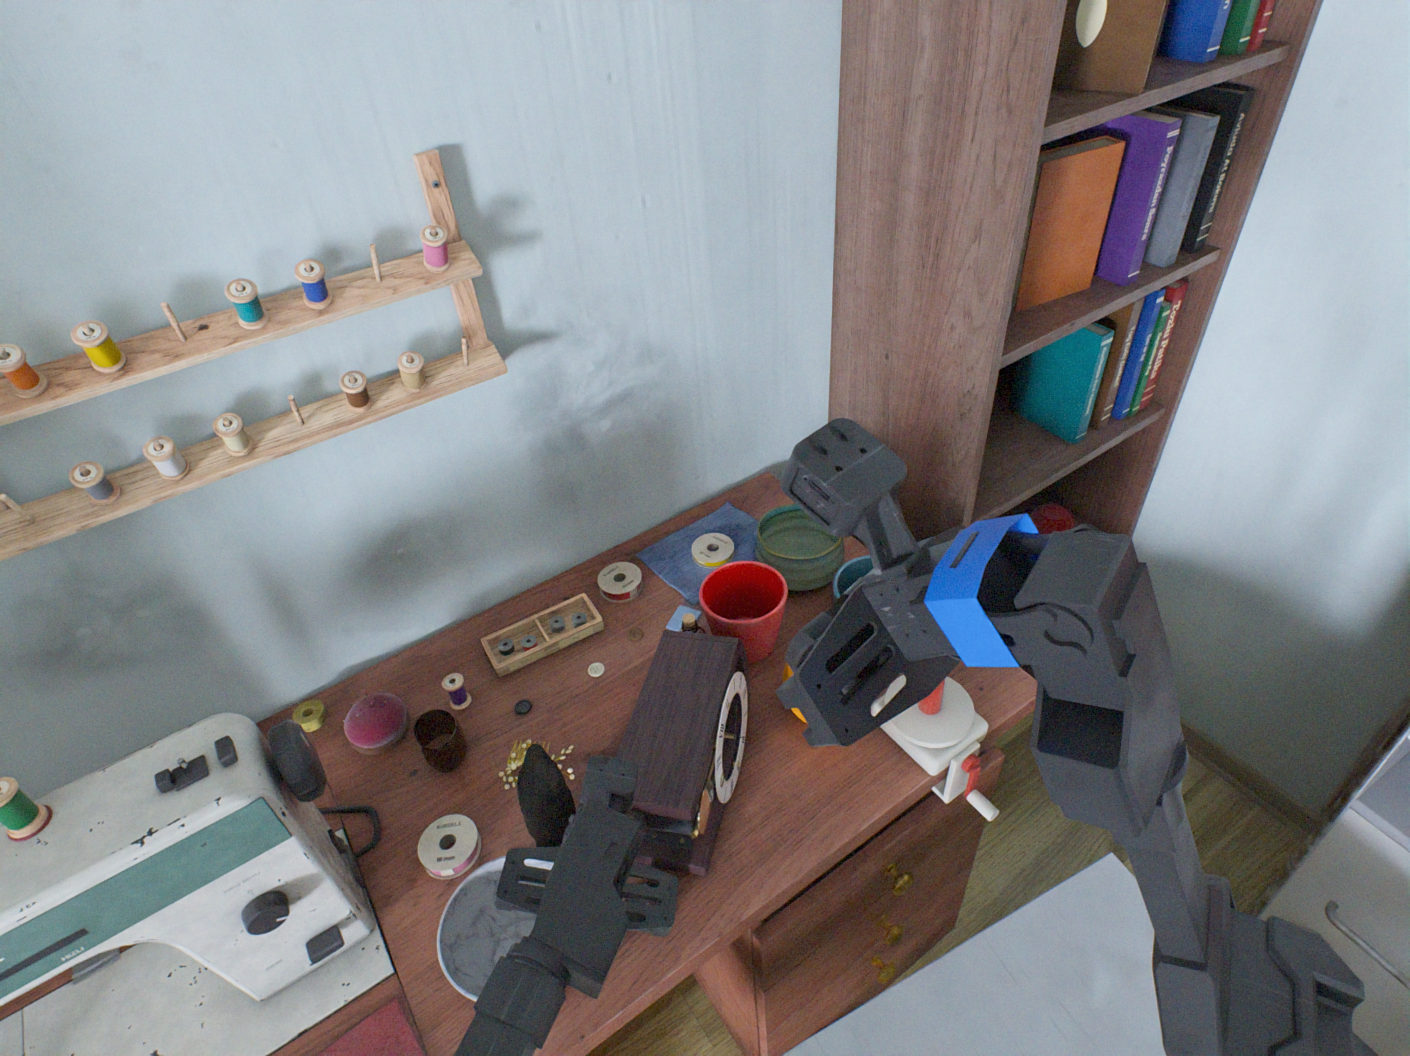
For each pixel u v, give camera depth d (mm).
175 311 767
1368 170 1094
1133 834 346
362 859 883
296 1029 760
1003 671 1018
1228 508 1459
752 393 1263
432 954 804
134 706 939
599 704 1018
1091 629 320
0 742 873
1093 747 341
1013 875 1564
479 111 832
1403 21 1006
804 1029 1209
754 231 1108
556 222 939
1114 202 1144
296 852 704
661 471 1235
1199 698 1682
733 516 1268
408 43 766
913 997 854
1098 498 1646
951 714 929
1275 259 1232
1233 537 1474
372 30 745
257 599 960
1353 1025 1148
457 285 892
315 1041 752
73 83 649
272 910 700
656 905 713
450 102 812
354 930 800
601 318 1038
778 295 1192
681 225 1036
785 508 1173
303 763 691
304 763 692
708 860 842
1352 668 1391
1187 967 423
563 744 978
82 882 600
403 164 817
